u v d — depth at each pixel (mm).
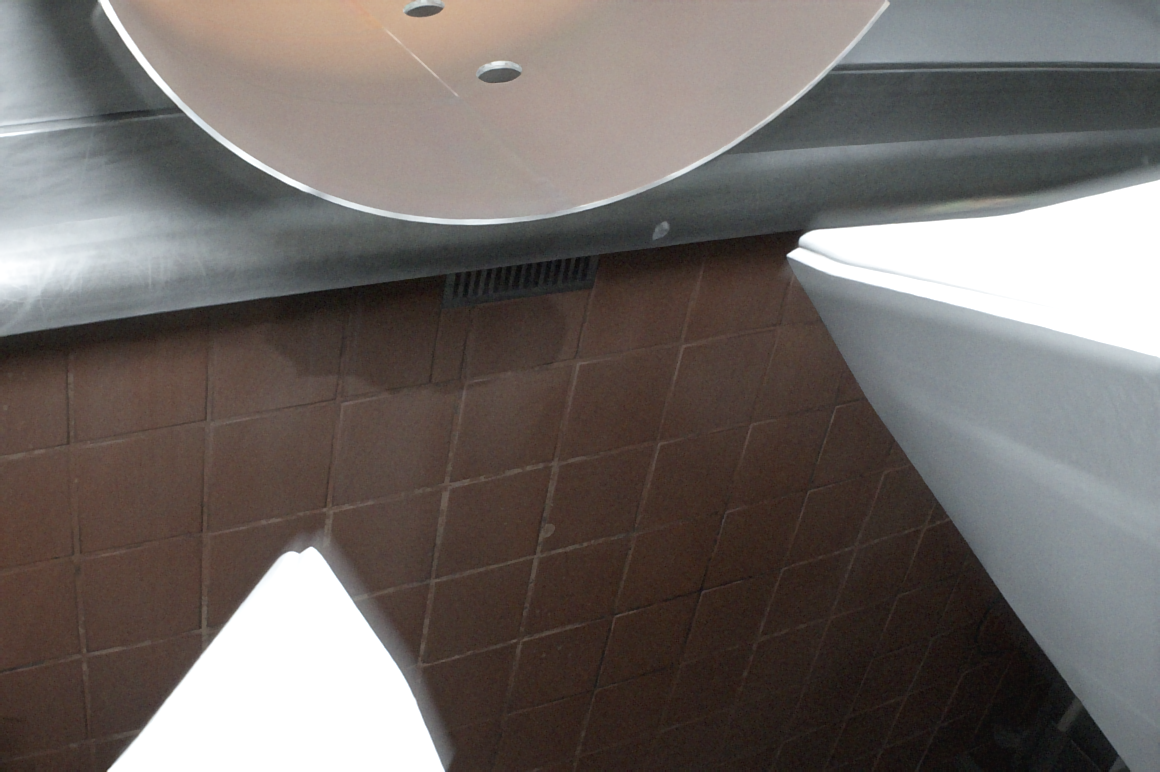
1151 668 62
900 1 638
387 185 227
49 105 404
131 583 1664
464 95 265
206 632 1771
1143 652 62
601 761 2377
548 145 251
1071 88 628
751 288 1921
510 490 1902
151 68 185
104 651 1701
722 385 1999
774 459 2151
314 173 216
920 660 2757
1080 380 51
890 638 2641
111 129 415
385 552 1849
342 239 467
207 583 1727
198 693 73
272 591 87
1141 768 75
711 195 539
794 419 2123
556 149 250
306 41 277
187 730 67
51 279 419
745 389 2028
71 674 1692
